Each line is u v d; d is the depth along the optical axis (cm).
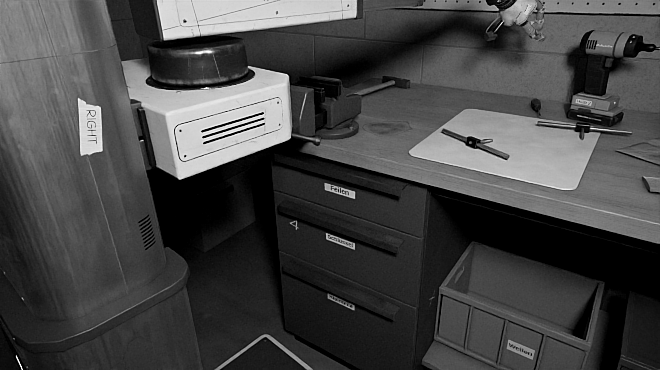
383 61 173.0
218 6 61.7
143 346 57.7
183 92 60.3
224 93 59.5
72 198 48.2
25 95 42.4
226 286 195.5
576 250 158.4
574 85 139.0
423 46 161.7
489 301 157.8
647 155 100.7
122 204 52.5
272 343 133.1
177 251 220.1
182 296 61.7
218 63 62.0
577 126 114.6
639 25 124.8
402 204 109.6
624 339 115.0
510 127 120.0
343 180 113.1
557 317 146.7
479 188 92.9
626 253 149.4
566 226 91.2
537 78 144.2
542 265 142.6
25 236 47.3
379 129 121.9
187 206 211.1
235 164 235.4
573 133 114.8
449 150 106.5
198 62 60.8
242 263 210.2
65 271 50.2
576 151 104.3
